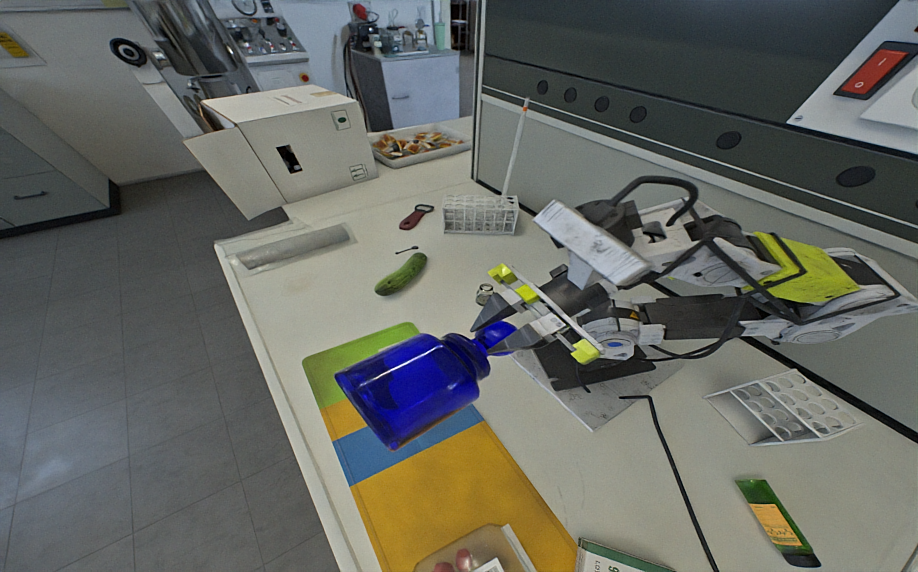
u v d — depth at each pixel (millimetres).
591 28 493
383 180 996
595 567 335
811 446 450
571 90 575
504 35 622
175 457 1183
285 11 2281
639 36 450
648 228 294
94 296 1750
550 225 228
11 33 1810
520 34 594
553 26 538
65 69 2011
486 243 774
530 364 529
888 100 308
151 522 1045
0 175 1829
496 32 633
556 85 594
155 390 1368
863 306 279
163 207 2391
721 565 360
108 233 2157
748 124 410
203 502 1085
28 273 1875
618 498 404
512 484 413
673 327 378
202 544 1007
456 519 386
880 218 364
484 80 730
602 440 454
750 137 415
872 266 309
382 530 378
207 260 1968
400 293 654
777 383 404
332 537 373
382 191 948
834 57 328
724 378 524
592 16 483
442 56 2477
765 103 387
